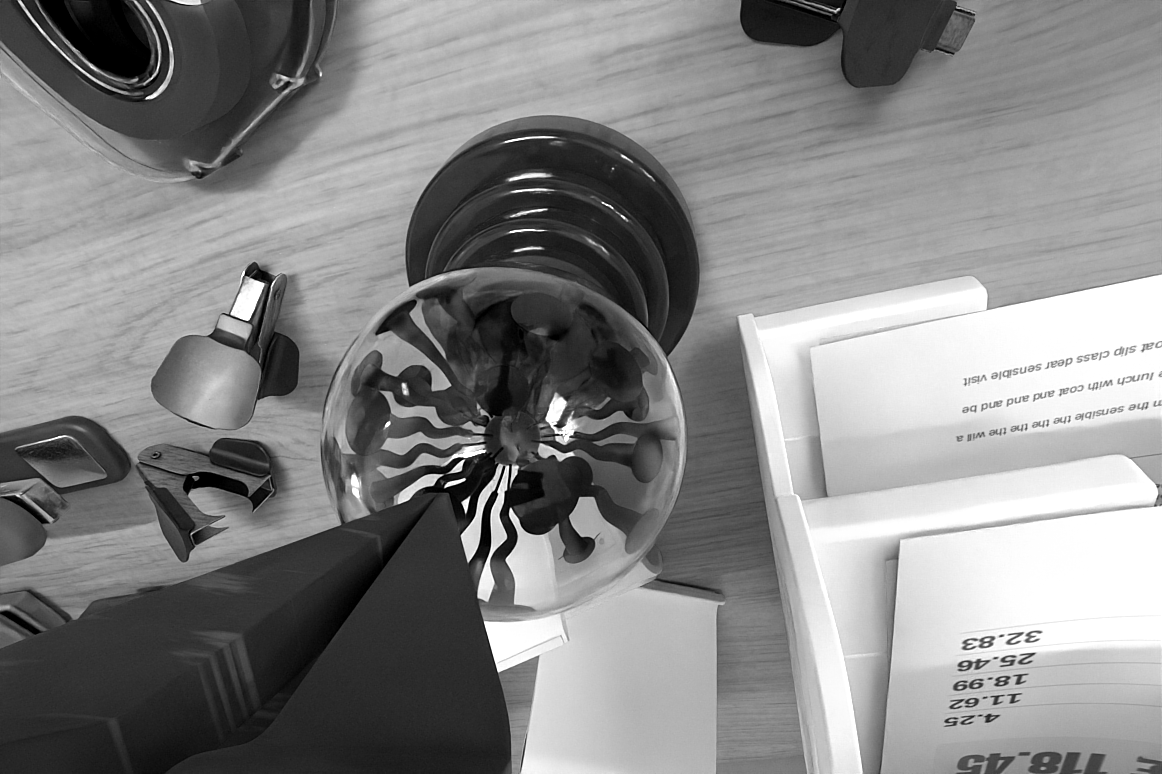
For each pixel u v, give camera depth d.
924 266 0.216
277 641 0.066
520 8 0.178
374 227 0.220
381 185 0.211
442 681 0.055
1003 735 0.191
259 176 0.212
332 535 0.084
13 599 0.358
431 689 0.054
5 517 0.247
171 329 0.251
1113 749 0.190
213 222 0.223
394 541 0.089
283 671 0.068
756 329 0.221
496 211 0.181
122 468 0.291
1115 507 0.136
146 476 0.273
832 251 0.215
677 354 0.243
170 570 0.346
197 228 0.224
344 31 0.184
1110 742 0.188
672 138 0.197
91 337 0.256
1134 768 0.194
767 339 0.221
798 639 0.174
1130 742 0.187
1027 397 0.226
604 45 0.183
